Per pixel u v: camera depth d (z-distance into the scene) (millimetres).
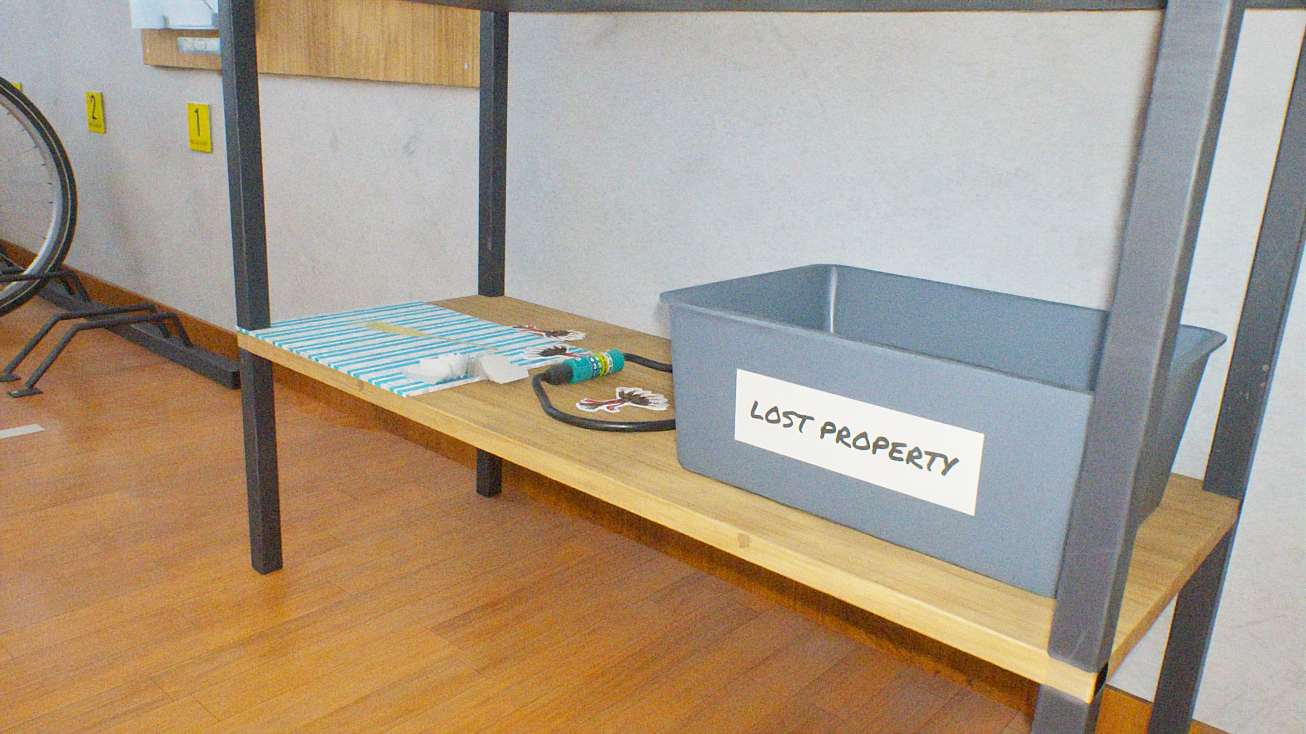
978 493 671
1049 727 604
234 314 2157
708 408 810
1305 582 890
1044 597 664
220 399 1945
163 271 2357
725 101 1213
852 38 1088
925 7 939
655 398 1037
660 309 1342
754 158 1200
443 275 1644
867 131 1096
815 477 757
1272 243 805
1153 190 515
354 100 1725
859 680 1129
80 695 1024
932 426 680
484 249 1459
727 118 1216
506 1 1159
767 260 1213
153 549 1337
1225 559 871
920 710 1080
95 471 1576
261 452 1243
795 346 738
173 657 1098
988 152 1011
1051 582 654
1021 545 660
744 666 1143
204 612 1191
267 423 1241
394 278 1738
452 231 1608
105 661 1084
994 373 634
